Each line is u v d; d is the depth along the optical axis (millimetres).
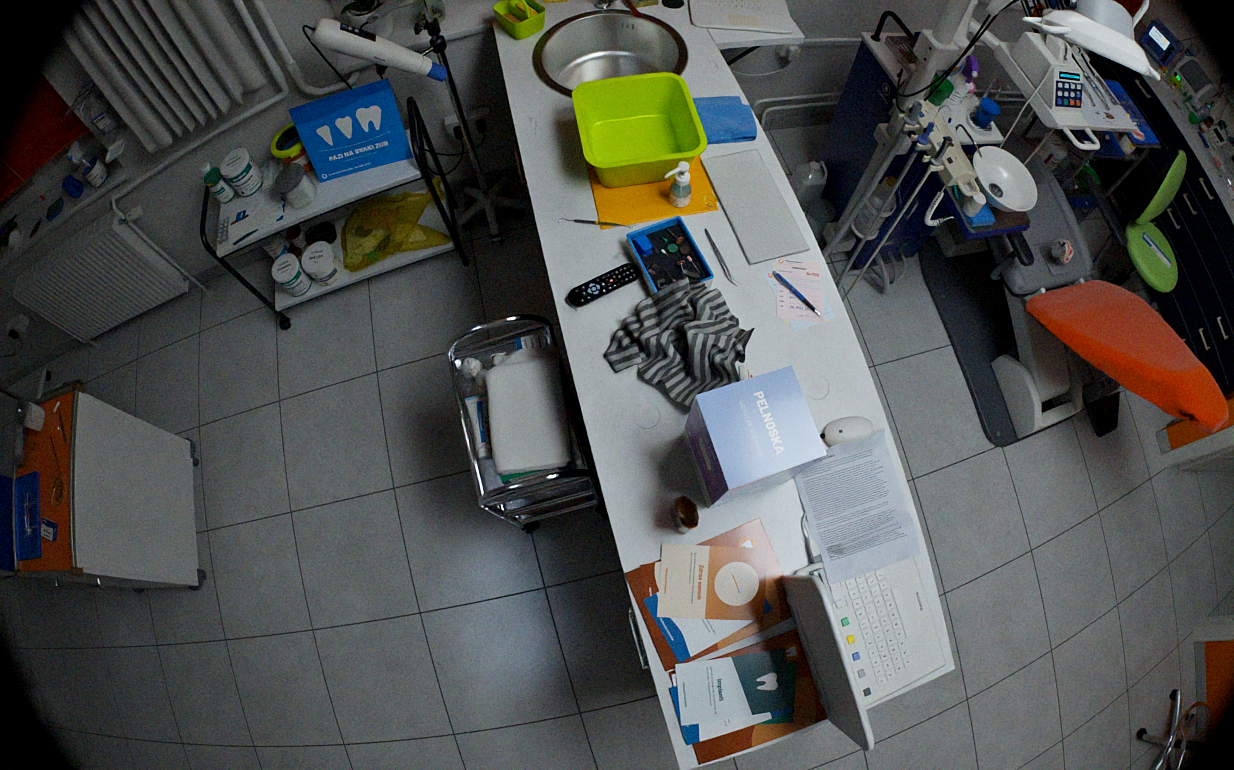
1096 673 1807
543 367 1410
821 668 972
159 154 1544
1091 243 2416
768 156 1406
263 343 2230
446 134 2081
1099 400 2144
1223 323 1744
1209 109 1626
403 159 1740
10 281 1567
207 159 1691
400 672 1871
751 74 2089
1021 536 2003
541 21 1510
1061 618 1895
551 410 1382
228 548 1978
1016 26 1951
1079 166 1804
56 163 1434
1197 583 1884
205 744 1719
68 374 2194
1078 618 1889
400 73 1719
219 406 2149
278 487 2056
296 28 1371
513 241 2351
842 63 2165
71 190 1426
